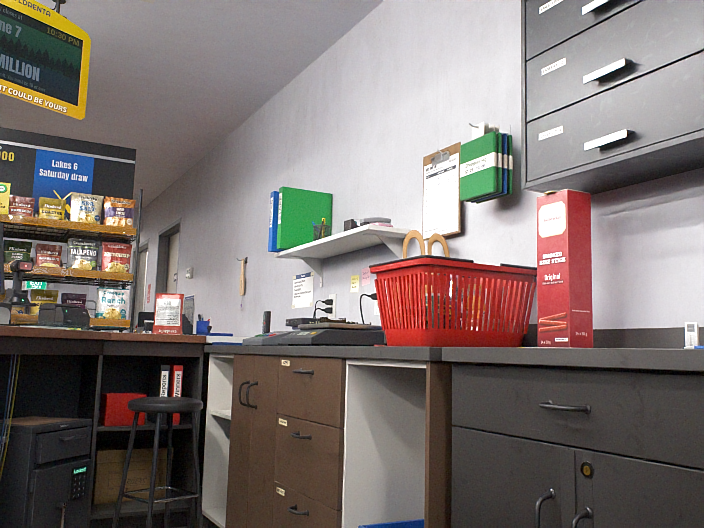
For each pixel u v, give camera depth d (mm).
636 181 1716
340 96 3348
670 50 1457
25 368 3619
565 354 1308
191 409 3045
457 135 2450
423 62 2697
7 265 3321
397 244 2697
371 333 2491
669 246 1641
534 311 2026
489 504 1507
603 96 1609
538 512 1321
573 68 1702
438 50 2609
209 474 3364
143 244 7478
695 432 1091
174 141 5168
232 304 4559
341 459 2091
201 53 3623
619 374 1230
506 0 2271
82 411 3562
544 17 1813
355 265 3055
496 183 2061
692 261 1584
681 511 1101
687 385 1110
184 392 3661
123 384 3846
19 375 3603
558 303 1668
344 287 3132
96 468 3407
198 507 3075
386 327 1948
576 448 1308
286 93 4007
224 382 3448
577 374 1316
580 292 1659
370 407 2147
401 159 2781
